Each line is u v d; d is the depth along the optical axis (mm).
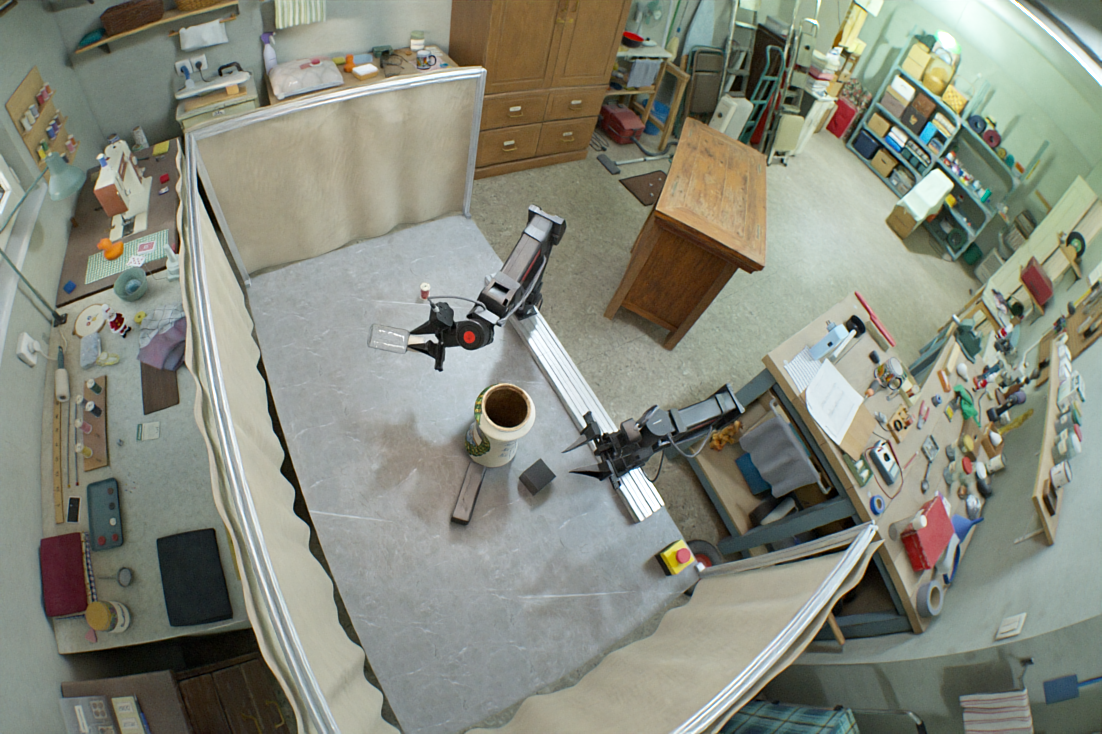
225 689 901
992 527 708
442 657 838
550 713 655
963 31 2366
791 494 1557
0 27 965
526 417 942
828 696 884
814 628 407
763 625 527
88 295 1362
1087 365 598
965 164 3064
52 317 1281
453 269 1507
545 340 1326
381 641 852
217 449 573
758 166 1892
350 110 1153
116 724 591
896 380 1165
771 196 3281
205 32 1864
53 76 1449
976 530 789
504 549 998
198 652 1295
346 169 1313
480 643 861
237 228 1290
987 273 2970
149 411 1124
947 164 3010
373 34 2369
